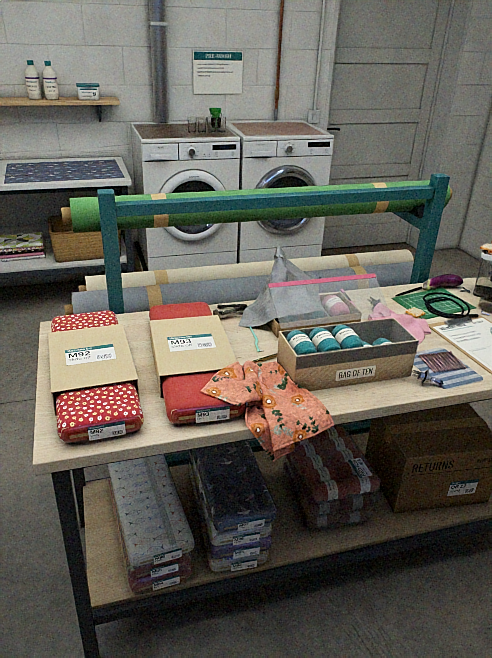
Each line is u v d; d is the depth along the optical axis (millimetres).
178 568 1758
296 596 1993
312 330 1589
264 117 4004
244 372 1507
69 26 3412
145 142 3262
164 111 3692
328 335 1545
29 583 2006
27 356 3285
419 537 1987
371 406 1488
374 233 4979
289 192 2047
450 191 2246
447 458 1955
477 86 4347
